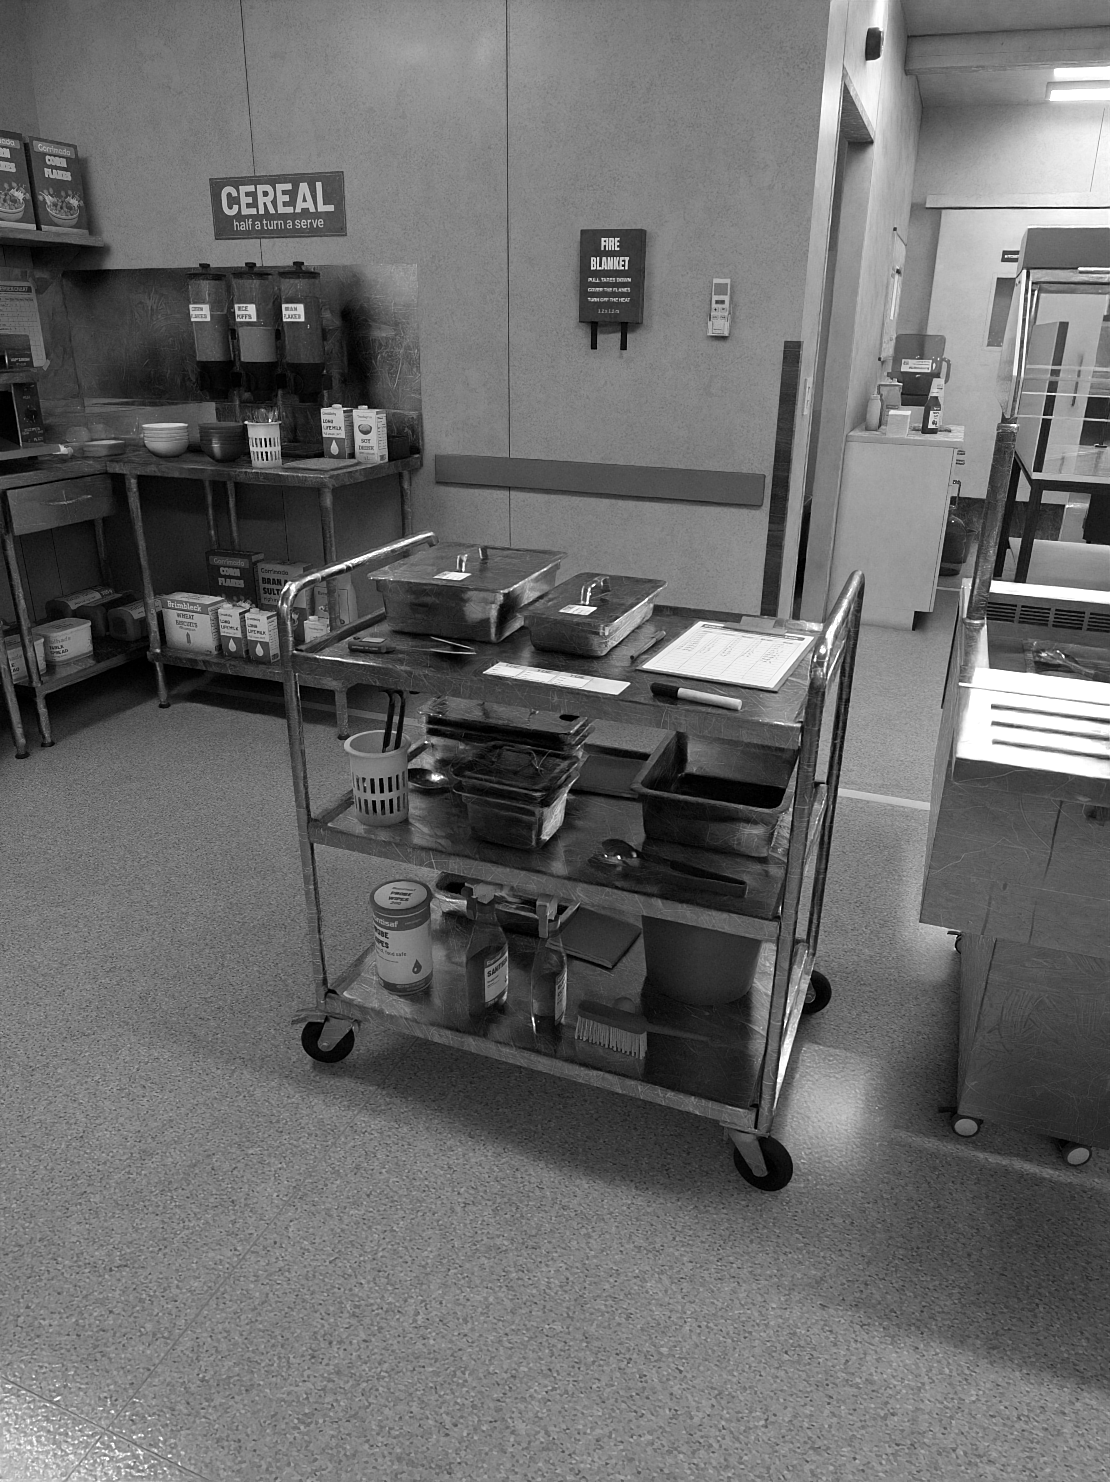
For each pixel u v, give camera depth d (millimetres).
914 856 2698
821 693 1285
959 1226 1569
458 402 3411
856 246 4116
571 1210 1591
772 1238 1546
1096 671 1806
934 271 6407
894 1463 1228
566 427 3307
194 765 3175
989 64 4580
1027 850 1485
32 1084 1827
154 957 2208
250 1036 1969
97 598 3870
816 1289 1462
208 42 3264
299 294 3473
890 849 2733
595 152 2967
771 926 1435
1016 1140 1741
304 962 2203
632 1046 1699
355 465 3222
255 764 3190
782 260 2893
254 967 2182
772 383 3026
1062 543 5673
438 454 3483
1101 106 5780
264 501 3840
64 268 3632
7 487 2955
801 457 3324
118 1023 1995
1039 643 1941
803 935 2336
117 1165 1655
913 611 4735
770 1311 1427
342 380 3534
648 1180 1651
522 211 3105
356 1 3051
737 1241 1540
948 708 1815
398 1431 1258
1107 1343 1380
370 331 3429
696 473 3185
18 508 2998
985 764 1174
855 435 4546
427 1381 1321
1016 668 1788
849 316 4222
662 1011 1820
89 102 3497
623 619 1641
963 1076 1712
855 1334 1394
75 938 2269
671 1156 1700
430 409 3457
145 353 3789
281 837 2739
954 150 6126
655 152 2908
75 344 3891
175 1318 1397
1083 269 1389
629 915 2118
